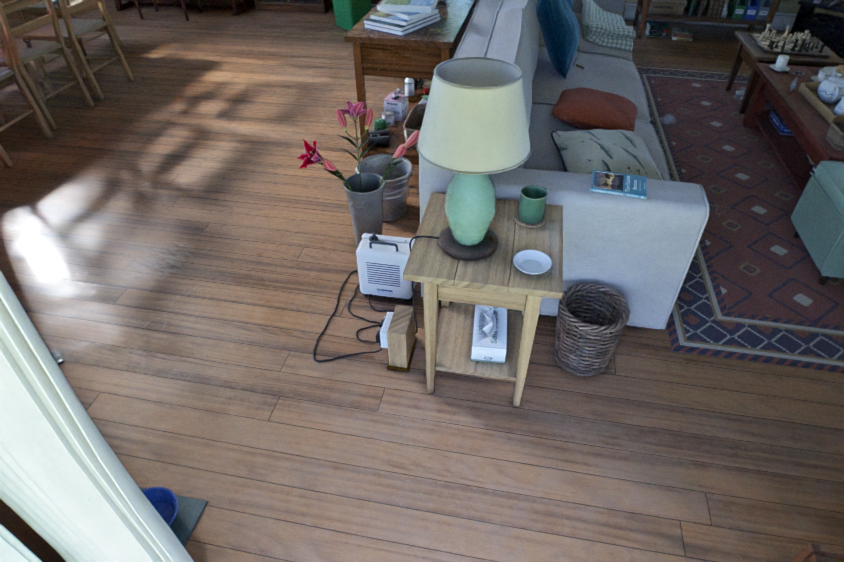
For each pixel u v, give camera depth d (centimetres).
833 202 231.5
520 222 173.8
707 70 448.7
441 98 129.7
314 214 286.0
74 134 360.2
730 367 206.4
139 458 177.4
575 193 185.6
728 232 272.4
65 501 85.2
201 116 380.2
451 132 131.0
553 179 191.5
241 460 177.1
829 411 190.7
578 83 298.2
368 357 210.8
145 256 259.3
